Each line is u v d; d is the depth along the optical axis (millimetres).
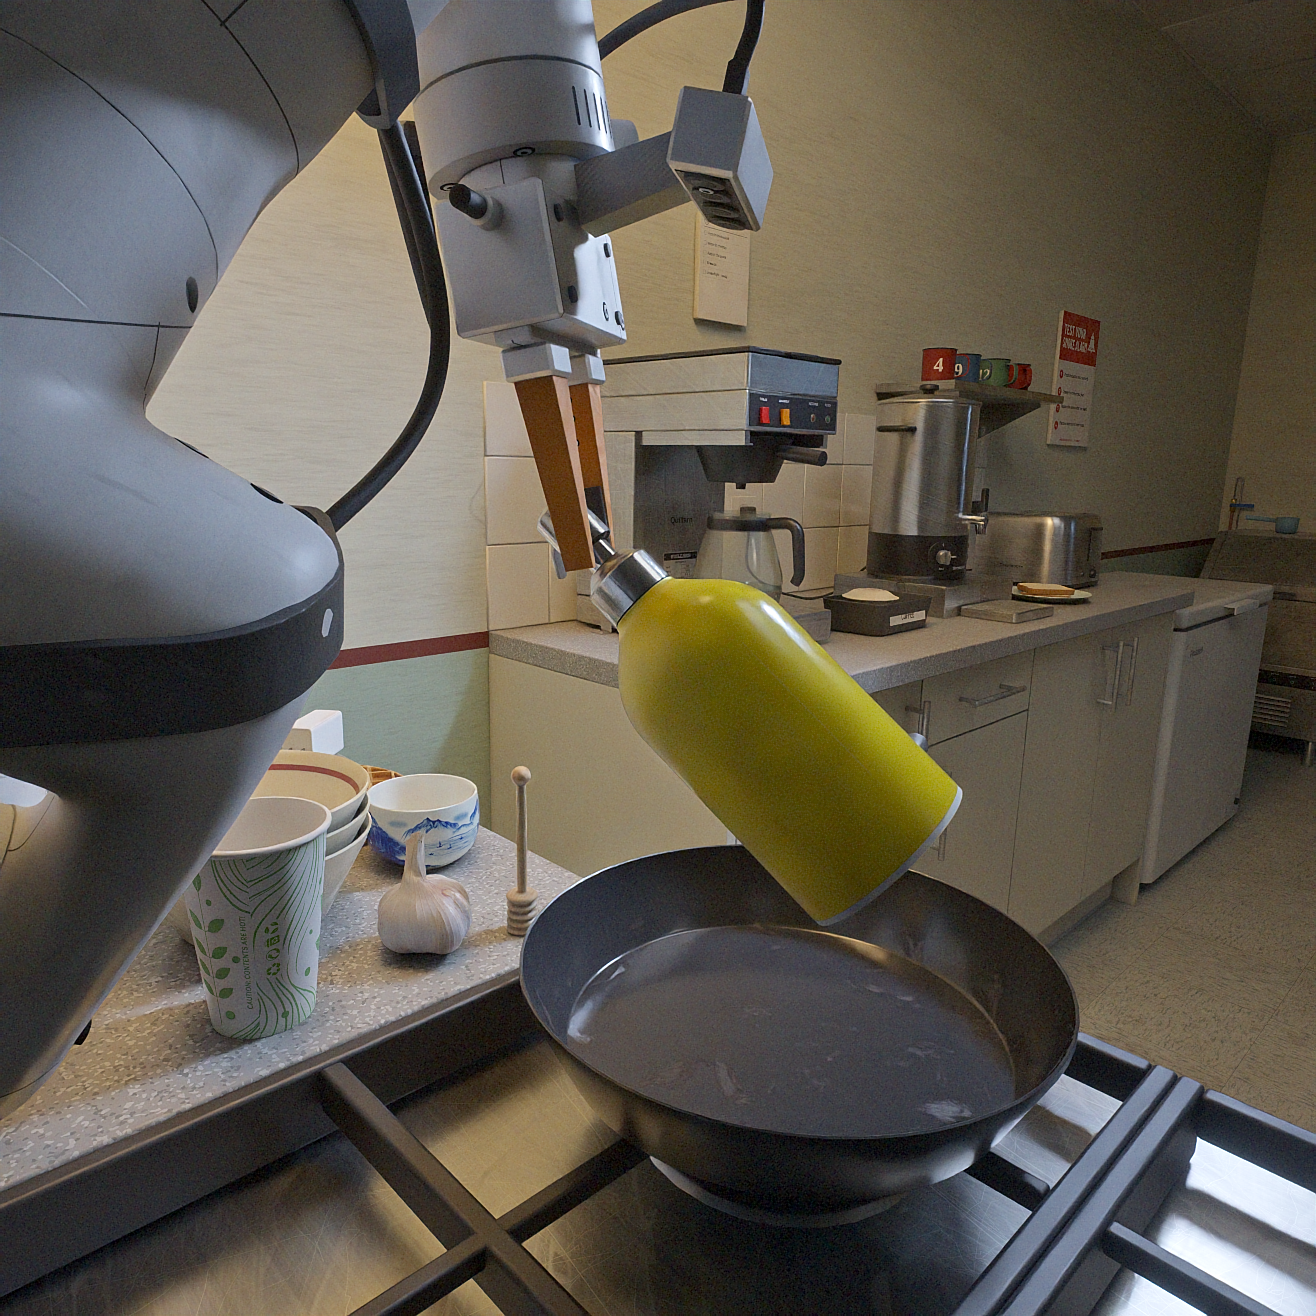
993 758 1859
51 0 191
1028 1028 463
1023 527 2402
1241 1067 1946
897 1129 411
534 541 1701
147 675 184
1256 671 3171
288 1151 448
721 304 1923
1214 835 3195
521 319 333
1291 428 4309
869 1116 419
